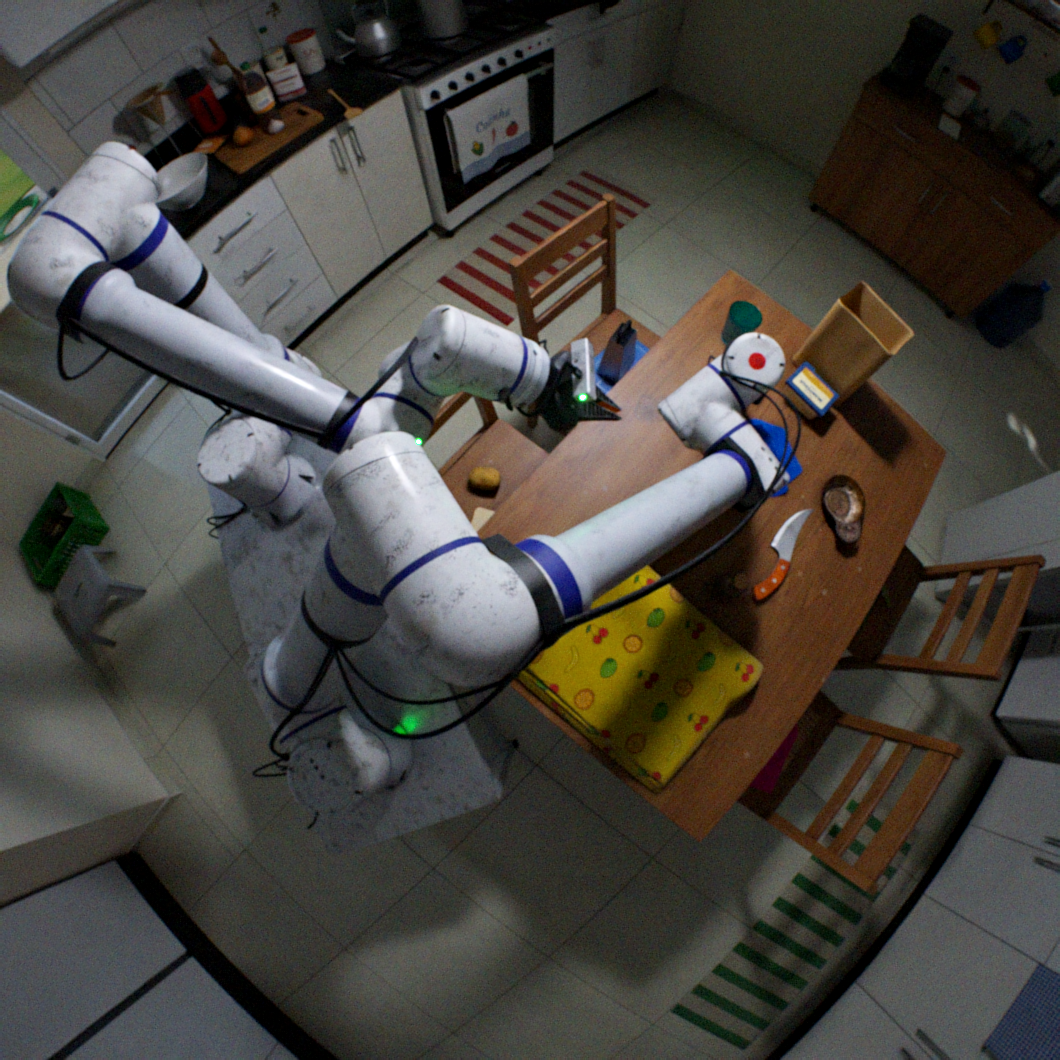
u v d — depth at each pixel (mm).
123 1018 878
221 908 1486
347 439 625
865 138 1572
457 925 1483
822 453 1050
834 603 971
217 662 1727
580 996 1395
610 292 1422
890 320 869
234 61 1162
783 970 1369
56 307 412
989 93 1205
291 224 1468
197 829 1567
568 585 484
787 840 1511
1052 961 714
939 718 1575
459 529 467
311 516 1188
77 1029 745
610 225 1174
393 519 446
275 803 1598
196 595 1791
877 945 1338
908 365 1944
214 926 1464
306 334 2028
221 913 1480
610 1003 1382
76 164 1017
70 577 1600
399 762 988
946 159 1366
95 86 882
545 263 1118
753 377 724
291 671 712
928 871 1412
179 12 893
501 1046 1342
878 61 1449
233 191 1168
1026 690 1389
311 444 1233
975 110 1249
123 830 1345
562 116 2027
